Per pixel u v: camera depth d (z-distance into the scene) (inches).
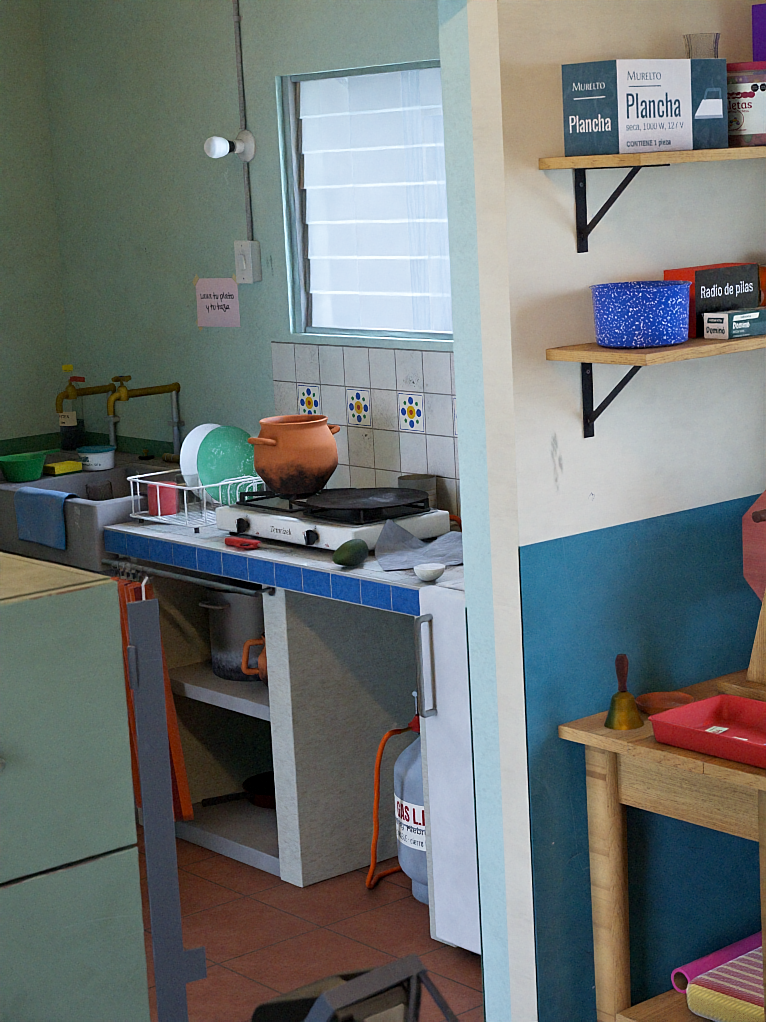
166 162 235.46
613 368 144.84
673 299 136.39
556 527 142.74
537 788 144.00
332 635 197.00
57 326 257.43
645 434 147.67
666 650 151.37
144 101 237.04
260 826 210.76
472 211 139.15
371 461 214.15
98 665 90.26
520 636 141.92
